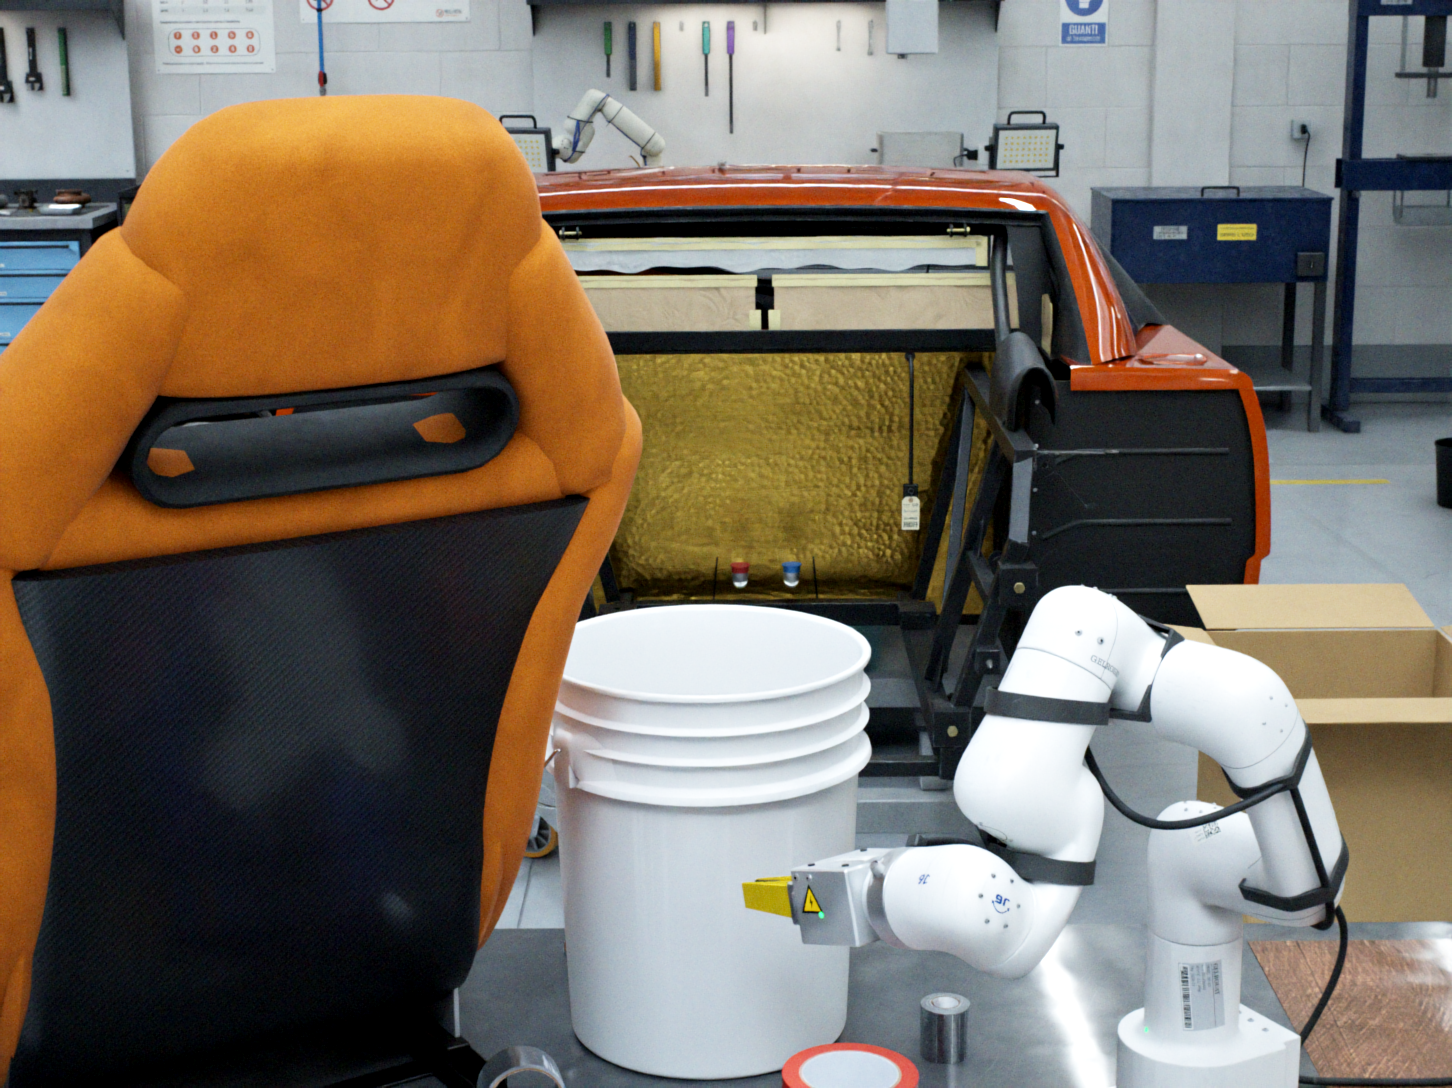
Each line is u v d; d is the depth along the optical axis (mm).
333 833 1848
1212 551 4483
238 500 1604
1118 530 4473
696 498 4976
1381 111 9501
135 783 1706
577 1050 2114
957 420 4819
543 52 9354
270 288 1510
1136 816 1761
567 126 8998
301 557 1656
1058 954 2318
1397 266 9647
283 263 1503
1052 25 9422
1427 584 6788
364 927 1923
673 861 1997
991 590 3959
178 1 9392
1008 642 4712
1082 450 4433
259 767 1763
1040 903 1714
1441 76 9037
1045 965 2292
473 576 1759
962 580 4328
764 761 1972
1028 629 1752
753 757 1974
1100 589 4497
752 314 4756
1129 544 4479
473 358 1642
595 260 4759
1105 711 1733
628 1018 2056
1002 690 1738
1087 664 1720
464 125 1538
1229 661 1740
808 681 2208
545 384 1689
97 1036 1832
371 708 1788
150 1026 1857
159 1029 1865
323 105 1498
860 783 5116
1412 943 2335
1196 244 8956
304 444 1664
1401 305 9684
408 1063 2080
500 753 1893
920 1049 2098
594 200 4786
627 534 5006
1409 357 9733
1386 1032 2135
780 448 4933
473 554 1744
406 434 1705
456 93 9482
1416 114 9504
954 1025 2073
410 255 1551
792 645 2214
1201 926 1906
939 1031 2075
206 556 1615
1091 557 4485
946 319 4761
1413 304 9683
